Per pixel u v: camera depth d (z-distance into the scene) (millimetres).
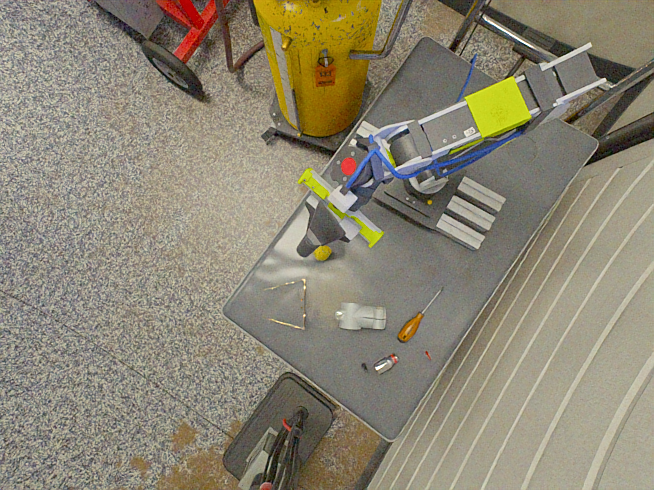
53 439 1471
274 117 1484
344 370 979
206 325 1510
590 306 882
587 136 1045
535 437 806
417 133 580
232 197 1567
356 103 1329
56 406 1483
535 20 1512
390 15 1649
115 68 1631
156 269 1536
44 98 1616
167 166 1583
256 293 1003
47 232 1556
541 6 1464
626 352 742
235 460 1395
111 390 1486
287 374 1447
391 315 994
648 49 1456
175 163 1584
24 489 1458
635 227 929
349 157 572
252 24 1649
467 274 1006
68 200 1570
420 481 1101
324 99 1167
